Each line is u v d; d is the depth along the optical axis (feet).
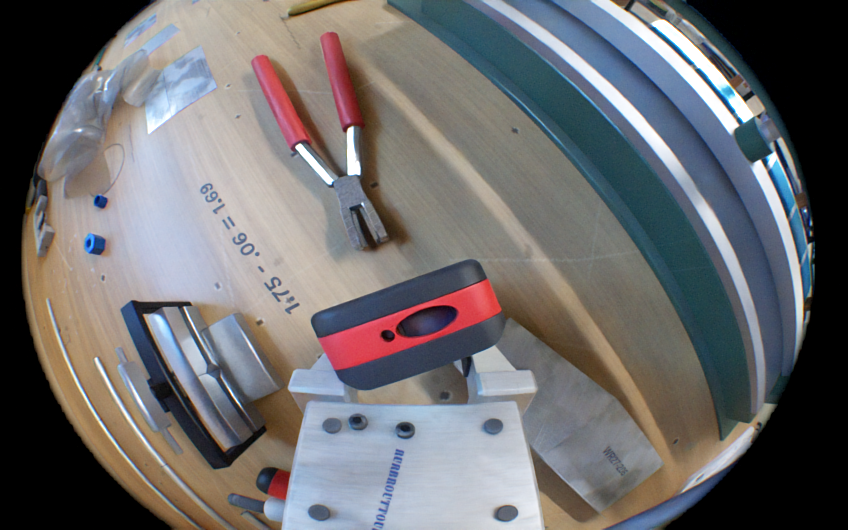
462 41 0.727
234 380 0.581
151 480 0.551
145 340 0.429
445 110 0.720
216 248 0.663
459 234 0.679
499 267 0.671
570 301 0.664
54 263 0.640
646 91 0.514
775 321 0.452
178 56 0.750
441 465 0.267
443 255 0.672
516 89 0.706
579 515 0.580
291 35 0.754
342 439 0.291
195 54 0.745
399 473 0.258
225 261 0.660
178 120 0.710
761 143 0.327
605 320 0.660
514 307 0.660
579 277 0.672
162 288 0.647
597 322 0.659
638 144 0.519
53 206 0.668
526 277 0.669
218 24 0.772
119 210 0.671
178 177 0.686
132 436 0.578
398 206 0.684
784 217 0.385
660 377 0.641
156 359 0.425
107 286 0.641
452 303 0.282
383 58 0.741
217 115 0.711
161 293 0.645
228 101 0.718
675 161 0.492
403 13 0.764
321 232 0.673
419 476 0.256
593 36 0.533
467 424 0.311
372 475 0.255
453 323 0.281
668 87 0.473
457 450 0.282
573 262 0.676
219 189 0.683
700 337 0.630
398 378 0.274
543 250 0.678
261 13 0.776
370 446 0.285
